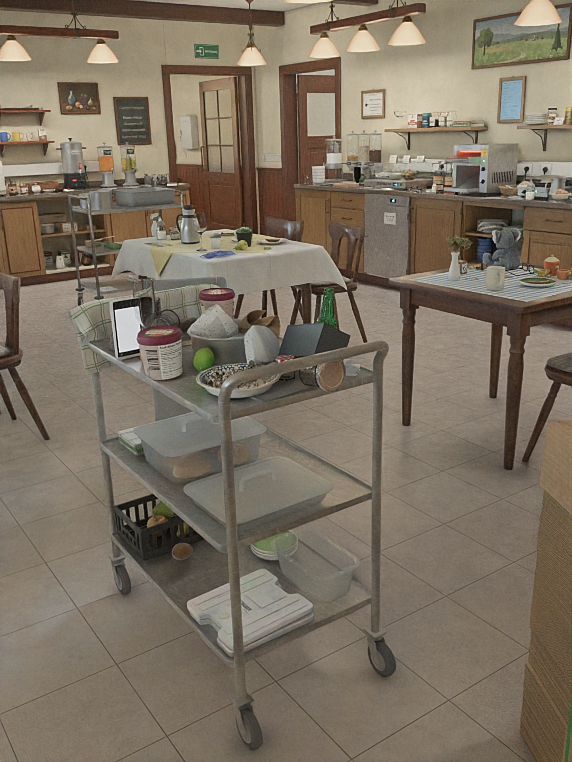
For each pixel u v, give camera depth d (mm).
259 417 3934
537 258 5489
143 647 2197
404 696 1980
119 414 4033
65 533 2841
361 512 2932
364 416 3906
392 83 7198
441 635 2212
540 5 4922
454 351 4982
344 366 1713
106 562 2640
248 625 1884
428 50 6744
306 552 2268
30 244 7453
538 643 1722
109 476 2345
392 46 7099
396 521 2858
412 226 6494
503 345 5085
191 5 7729
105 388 4453
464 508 2940
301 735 1862
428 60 6768
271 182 9225
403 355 3646
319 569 2179
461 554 2626
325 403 4107
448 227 6151
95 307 2204
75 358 5070
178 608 2004
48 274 7699
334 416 3918
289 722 1904
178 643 2210
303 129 8854
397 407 4018
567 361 3139
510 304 2988
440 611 2321
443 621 2274
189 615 1988
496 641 2180
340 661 2116
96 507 3032
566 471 1508
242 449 2122
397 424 3789
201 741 1852
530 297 3093
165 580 2147
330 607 2004
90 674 2094
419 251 6487
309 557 2241
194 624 1935
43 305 6691
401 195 6495
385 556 2627
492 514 2889
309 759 1790
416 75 6924
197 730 1887
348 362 1875
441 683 2022
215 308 2021
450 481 3166
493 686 2006
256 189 9492
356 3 7065
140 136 8449
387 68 7213
